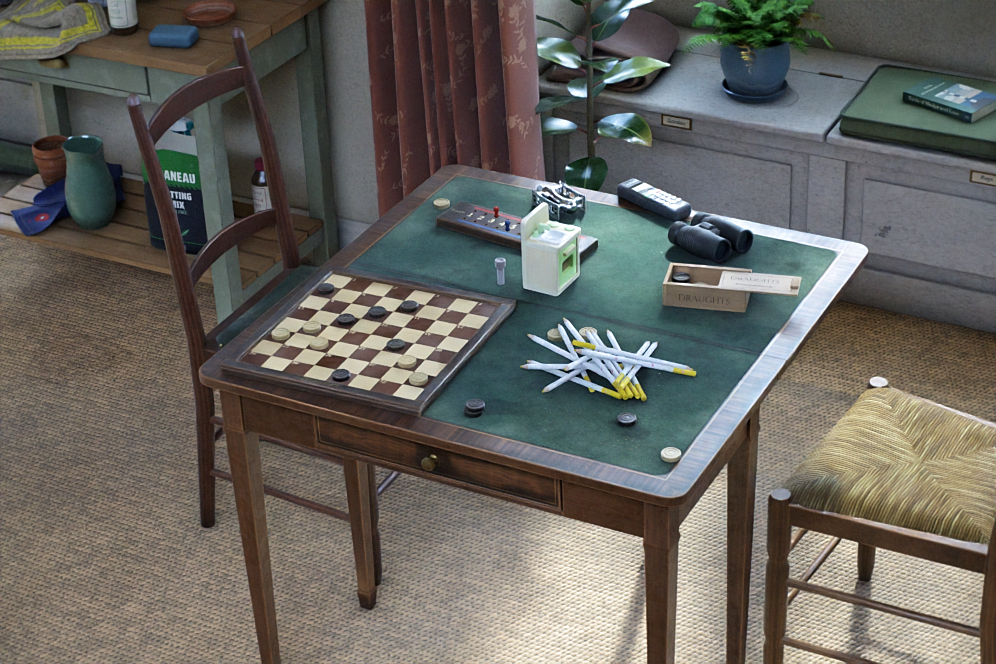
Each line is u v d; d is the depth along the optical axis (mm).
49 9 4524
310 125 4737
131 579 3987
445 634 3806
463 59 4425
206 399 3951
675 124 4827
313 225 4834
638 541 4038
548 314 3383
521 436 3066
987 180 4505
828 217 4751
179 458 4358
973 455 3452
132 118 3686
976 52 4870
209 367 3276
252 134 4955
